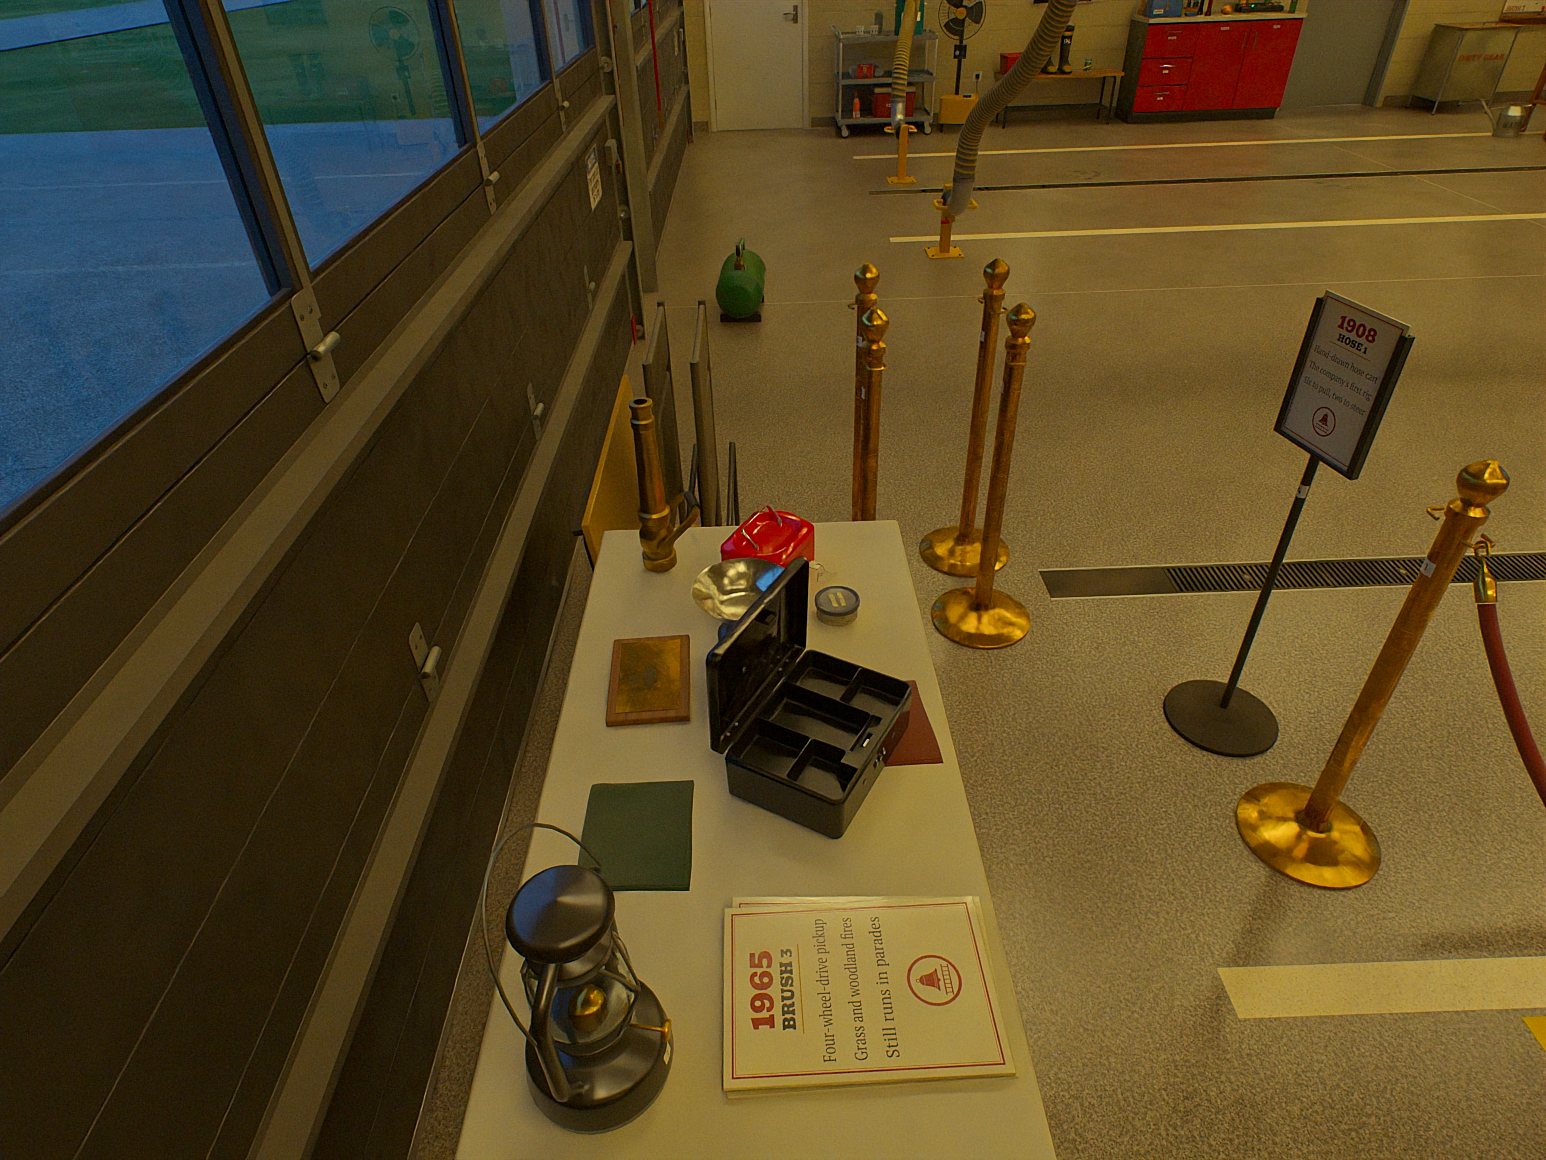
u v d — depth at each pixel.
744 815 1.255
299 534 1.273
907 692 1.312
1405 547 2.998
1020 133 8.792
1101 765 2.275
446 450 1.868
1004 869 2.037
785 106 9.223
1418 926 1.893
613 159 3.974
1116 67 9.075
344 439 1.321
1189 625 2.707
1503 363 4.149
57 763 0.811
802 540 1.662
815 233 6.208
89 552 0.879
